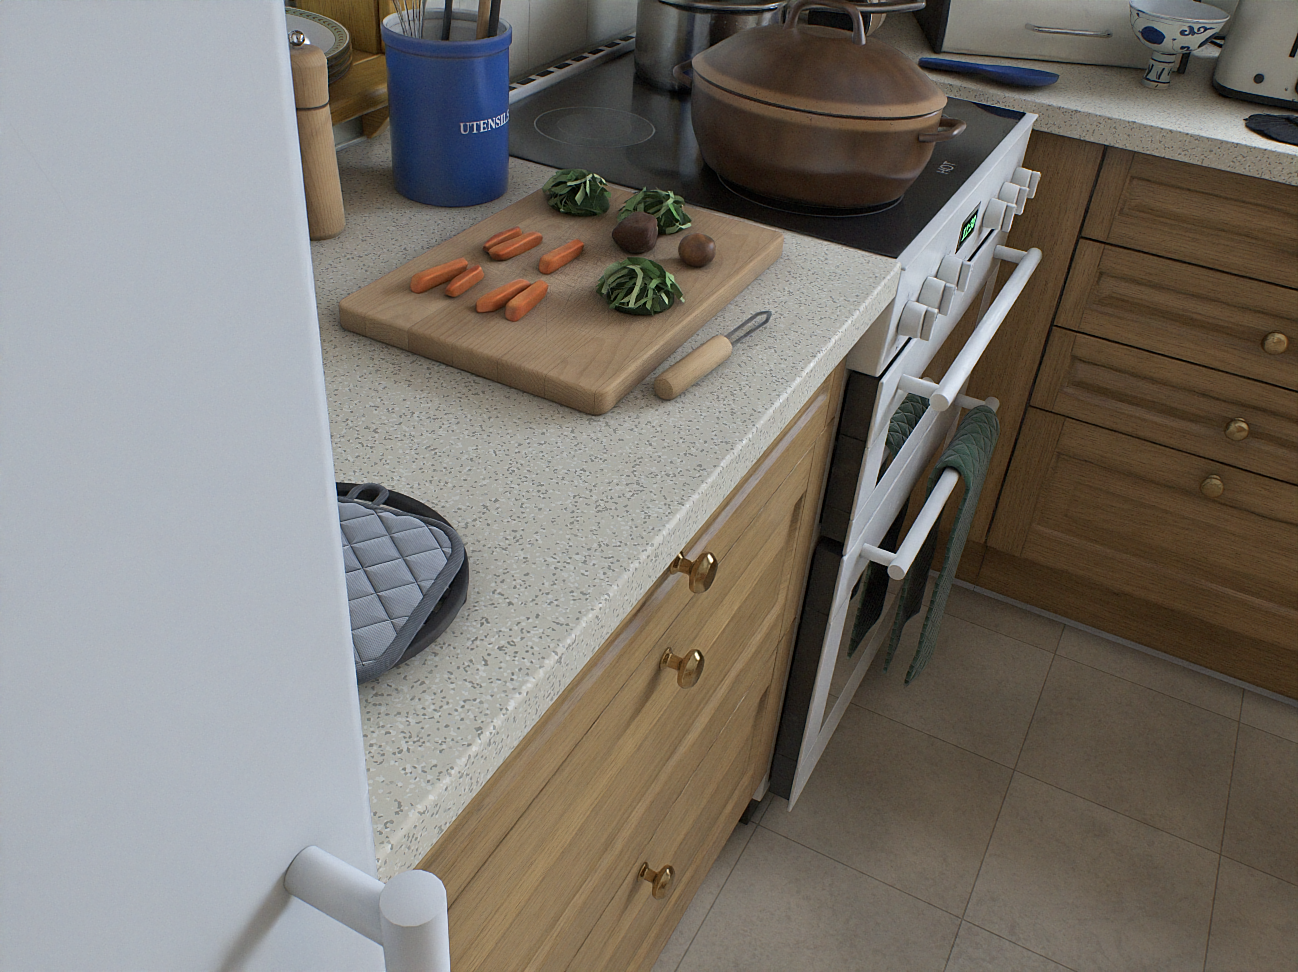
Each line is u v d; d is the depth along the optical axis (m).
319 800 0.406
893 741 1.838
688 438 0.843
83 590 0.276
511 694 0.626
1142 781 1.805
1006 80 1.620
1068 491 1.899
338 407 0.846
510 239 1.039
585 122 1.409
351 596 0.637
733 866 1.627
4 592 0.256
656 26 1.500
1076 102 1.599
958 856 1.667
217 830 0.357
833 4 1.189
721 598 1.066
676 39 1.490
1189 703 1.953
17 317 0.236
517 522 0.749
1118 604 2.029
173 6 0.245
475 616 0.674
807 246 1.138
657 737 1.030
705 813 1.314
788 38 1.201
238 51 0.265
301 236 0.305
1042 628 2.084
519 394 0.877
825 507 1.339
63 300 0.245
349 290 0.997
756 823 1.690
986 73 1.633
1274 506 1.748
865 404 1.246
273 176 0.287
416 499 0.762
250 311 0.296
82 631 0.280
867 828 1.696
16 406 0.243
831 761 1.796
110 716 0.298
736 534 1.039
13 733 0.271
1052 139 1.639
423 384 0.880
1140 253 1.659
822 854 1.654
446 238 1.097
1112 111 1.576
